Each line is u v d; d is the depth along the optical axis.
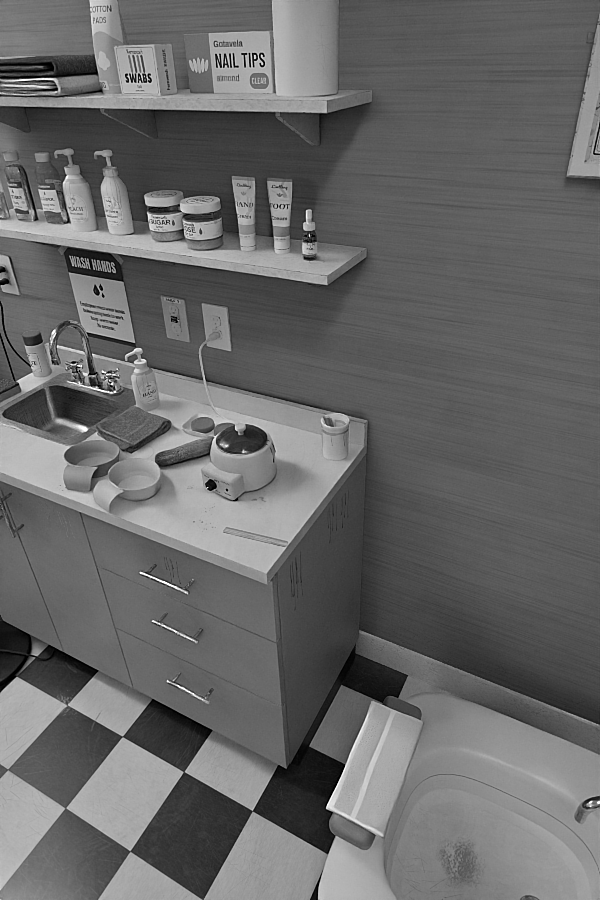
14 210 1.743
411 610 1.871
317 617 1.587
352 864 1.292
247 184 1.274
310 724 1.777
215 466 1.421
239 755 1.812
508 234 1.183
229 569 1.274
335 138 1.246
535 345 1.269
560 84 1.023
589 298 1.172
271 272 1.249
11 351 2.175
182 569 1.404
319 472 1.495
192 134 1.395
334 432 1.483
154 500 1.425
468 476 1.517
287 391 1.656
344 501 1.549
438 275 1.290
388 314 1.393
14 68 1.280
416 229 1.263
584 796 1.391
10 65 1.304
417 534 1.698
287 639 1.425
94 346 1.944
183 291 1.649
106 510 1.390
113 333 1.865
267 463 1.416
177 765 1.793
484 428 1.426
